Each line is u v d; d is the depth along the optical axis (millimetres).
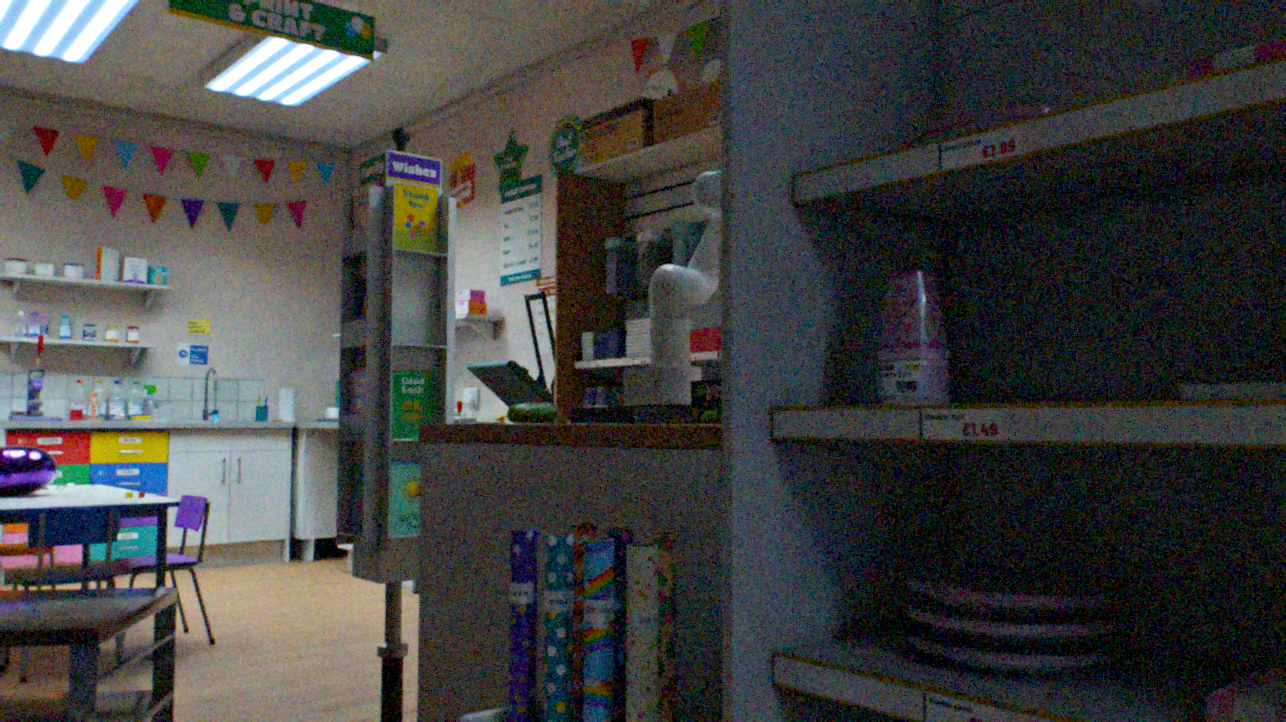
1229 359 1157
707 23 4746
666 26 5065
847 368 1312
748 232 1209
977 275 1405
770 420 1219
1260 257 1137
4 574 5826
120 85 6370
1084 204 1293
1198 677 1080
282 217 7459
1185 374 1193
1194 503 1179
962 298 1421
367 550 2595
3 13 5063
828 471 1280
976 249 1407
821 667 1144
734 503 1176
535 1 5088
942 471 1419
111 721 2590
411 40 5610
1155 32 1234
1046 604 1049
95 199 6688
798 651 1199
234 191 7251
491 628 2041
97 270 6539
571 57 5627
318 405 7567
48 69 6085
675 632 1512
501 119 6201
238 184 7270
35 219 6467
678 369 2037
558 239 4964
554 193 5744
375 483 2616
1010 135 1037
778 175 1246
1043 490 1320
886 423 1090
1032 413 964
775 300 1233
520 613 1569
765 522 1206
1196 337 1185
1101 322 1271
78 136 6584
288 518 6802
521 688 1563
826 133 1306
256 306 7313
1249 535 1134
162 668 2904
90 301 6643
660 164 4847
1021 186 1224
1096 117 970
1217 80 889
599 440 1795
